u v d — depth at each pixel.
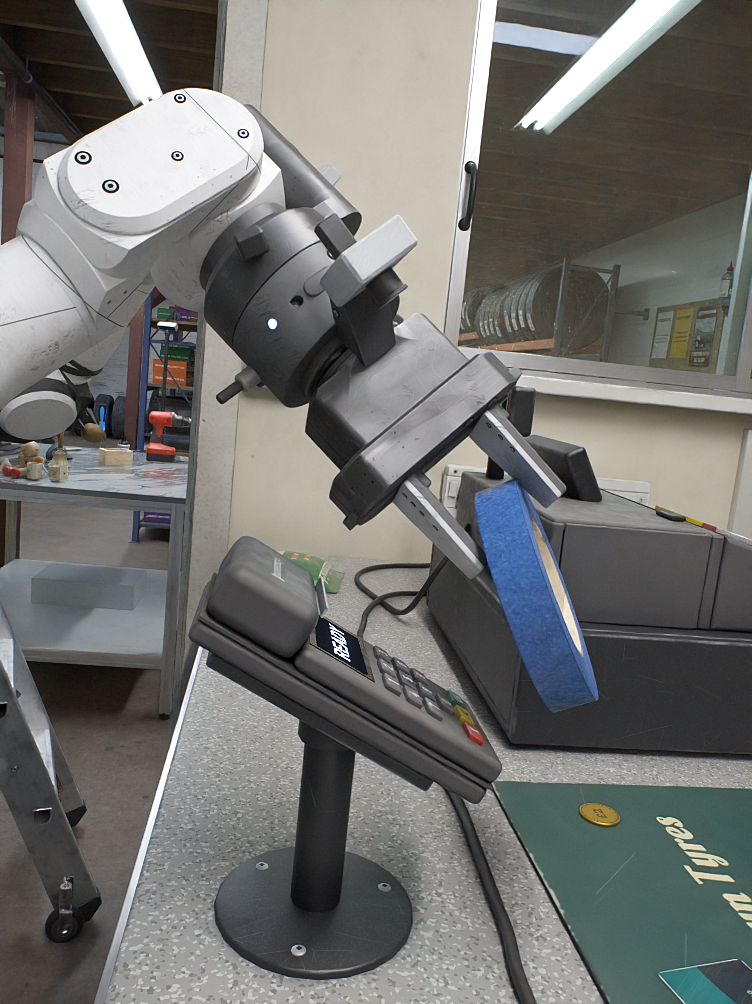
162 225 0.400
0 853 2.015
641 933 0.455
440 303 1.312
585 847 0.537
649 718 0.687
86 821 2.189
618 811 0.588
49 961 1.678
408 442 0.414
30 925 1.776
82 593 3.248
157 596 3.502
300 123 1.244
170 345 5.809
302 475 1.333
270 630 0.383
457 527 0.420
